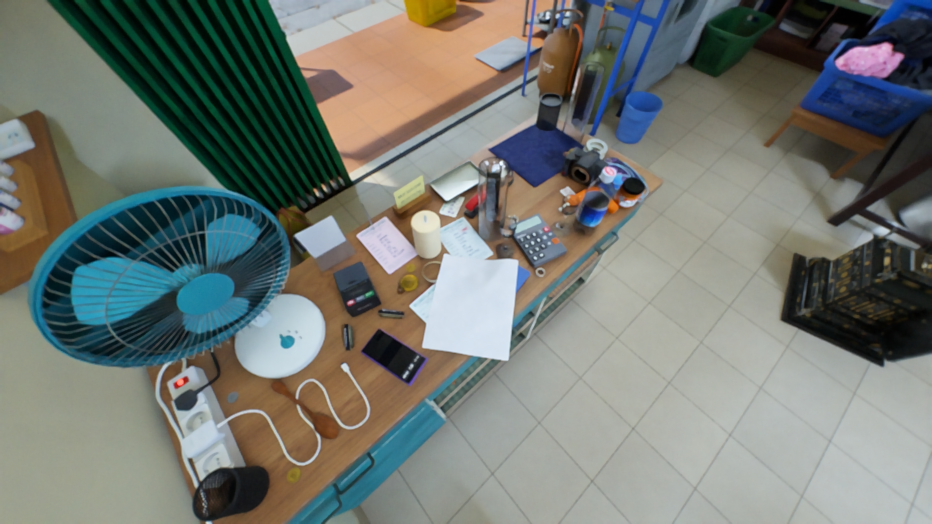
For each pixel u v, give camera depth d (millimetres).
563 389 1547
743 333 1661
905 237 1783
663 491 1334
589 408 1501
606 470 1376
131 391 721
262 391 755
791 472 1355
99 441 582
